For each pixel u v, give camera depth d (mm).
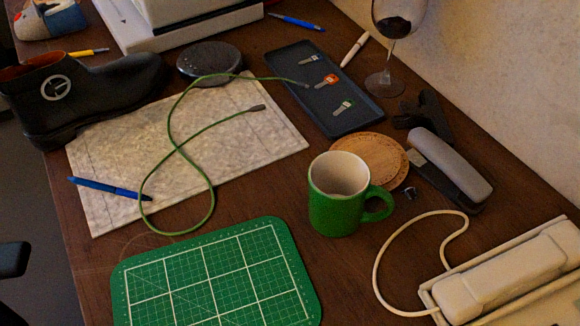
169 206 641
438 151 624
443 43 744
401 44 844
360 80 820
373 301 543
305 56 864
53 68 648
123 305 542
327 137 726
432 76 801
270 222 616
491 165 681
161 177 671
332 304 541
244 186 663
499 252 533
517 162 684
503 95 674
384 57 864
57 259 1418
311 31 927
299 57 862
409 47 827
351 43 896
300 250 591
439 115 730
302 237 604
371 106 766
